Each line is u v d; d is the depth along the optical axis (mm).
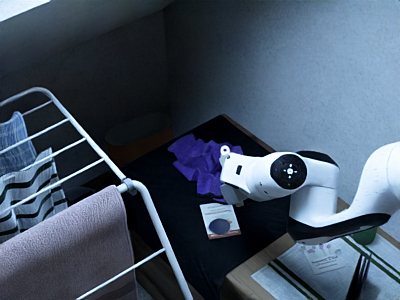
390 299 1569
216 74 2186
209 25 2093
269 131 2084
